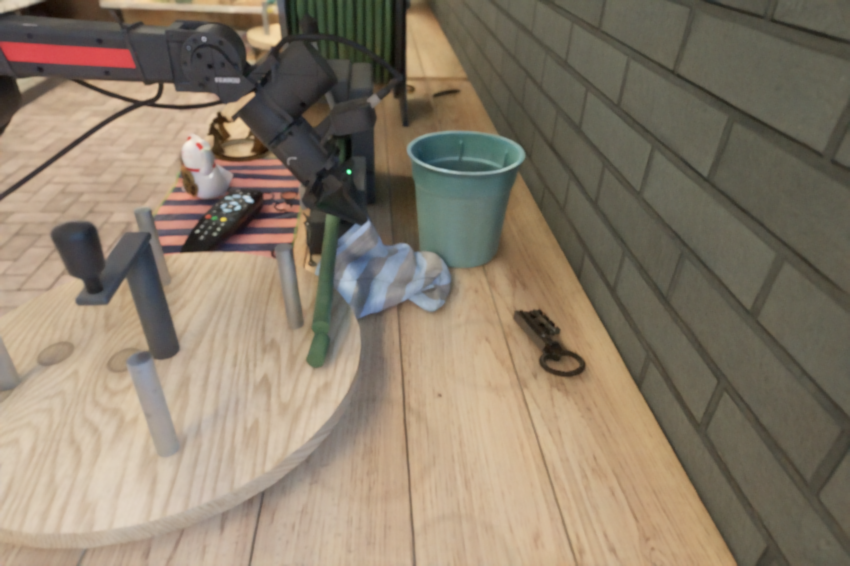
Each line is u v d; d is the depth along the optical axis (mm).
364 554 463
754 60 442
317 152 658
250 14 4608
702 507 510
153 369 434
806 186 391
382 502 502
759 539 448
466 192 740
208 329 615
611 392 625
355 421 578
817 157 382
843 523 369
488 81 1442
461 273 816
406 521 488
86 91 4119
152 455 477
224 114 1365
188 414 515
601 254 739
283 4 1102
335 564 455
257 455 479
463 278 805
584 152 792
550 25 936
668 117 568
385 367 646
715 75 491
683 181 542
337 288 764
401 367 671
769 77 426
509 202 1015
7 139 3304
